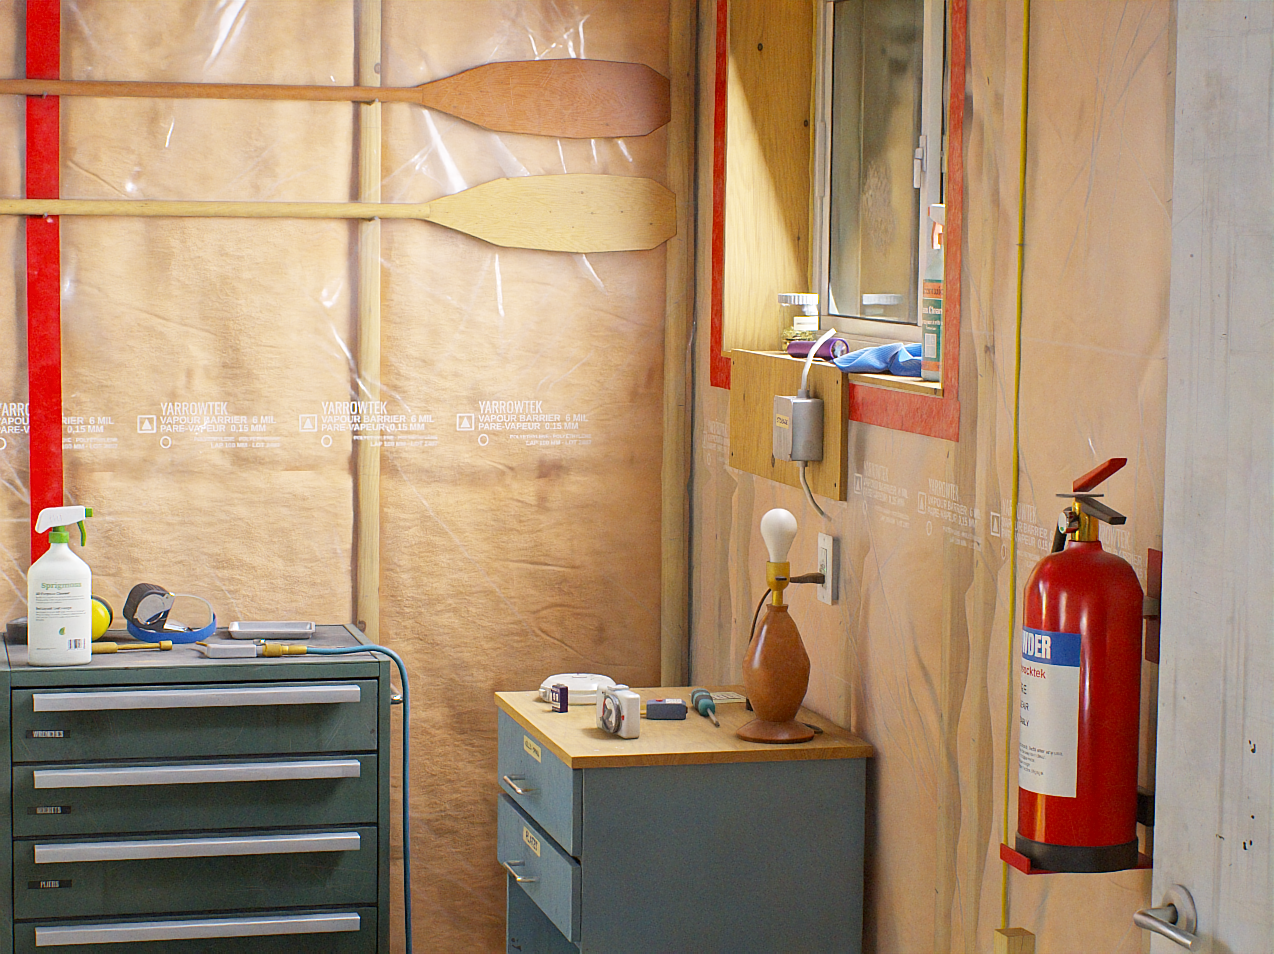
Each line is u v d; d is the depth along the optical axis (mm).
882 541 4482
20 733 4815
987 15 4007
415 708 5471
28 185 5199
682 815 4414
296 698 4892
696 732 4567
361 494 5408
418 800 5493
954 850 4219
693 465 5689
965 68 4110
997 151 3996
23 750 4819
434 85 5349
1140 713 3541
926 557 4326
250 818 4926
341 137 5347
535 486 5499
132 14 5222
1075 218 3705
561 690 4727
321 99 5296
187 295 5306
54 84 5168
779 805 4452
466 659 5488
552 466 5502
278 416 5353
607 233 5452
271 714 4918
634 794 4392
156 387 5299
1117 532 3612
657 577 5590
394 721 5463
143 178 5257
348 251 5383
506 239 5403
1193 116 3013
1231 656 2962
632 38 5465
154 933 4869
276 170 5306
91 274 5248
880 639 4472
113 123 5237
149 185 5258
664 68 5494
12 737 4813
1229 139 2947
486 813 5540
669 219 5483
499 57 5404
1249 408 2921
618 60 5456
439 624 5469
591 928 4395
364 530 5415
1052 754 3408
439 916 5536
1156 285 3505
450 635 5477
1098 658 3385
